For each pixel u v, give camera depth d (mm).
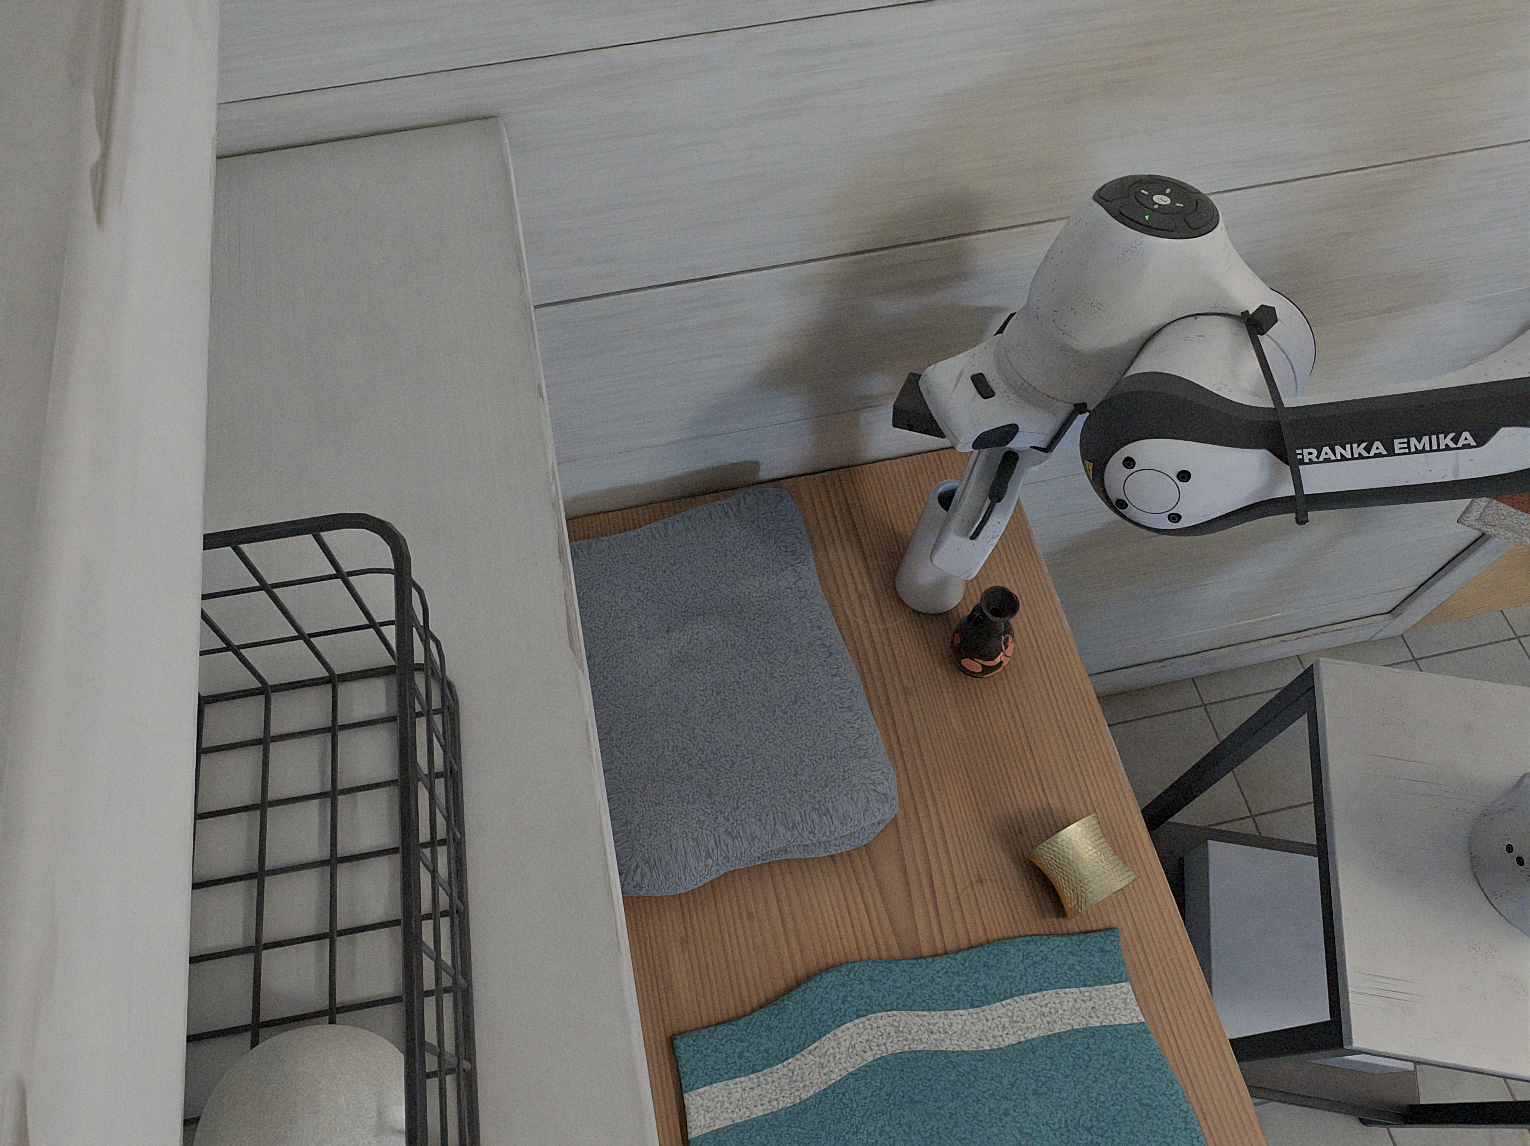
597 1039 393
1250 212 849
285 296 561
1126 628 1650
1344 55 728
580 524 1021
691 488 1032
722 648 903
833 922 849
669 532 960
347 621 473
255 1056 337
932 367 726
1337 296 978
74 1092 66
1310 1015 1414
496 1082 386
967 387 715
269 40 560
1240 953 1451
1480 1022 937
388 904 416
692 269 773
